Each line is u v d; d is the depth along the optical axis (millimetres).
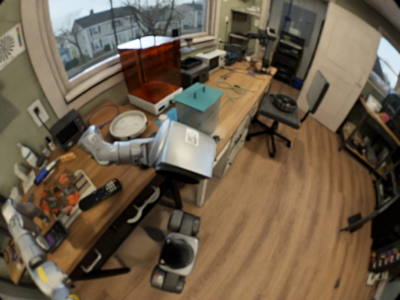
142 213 756
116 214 380
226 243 1028
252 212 1189
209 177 161
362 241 802
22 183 359
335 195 1242
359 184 1301
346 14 643
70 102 529
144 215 750
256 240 1034
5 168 269
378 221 775
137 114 593
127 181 436
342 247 848
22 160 368
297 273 801
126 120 571
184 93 537
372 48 644
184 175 157
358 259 677
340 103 1583
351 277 568
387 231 577
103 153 306
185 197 1266
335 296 500
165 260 327
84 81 568
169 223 502
